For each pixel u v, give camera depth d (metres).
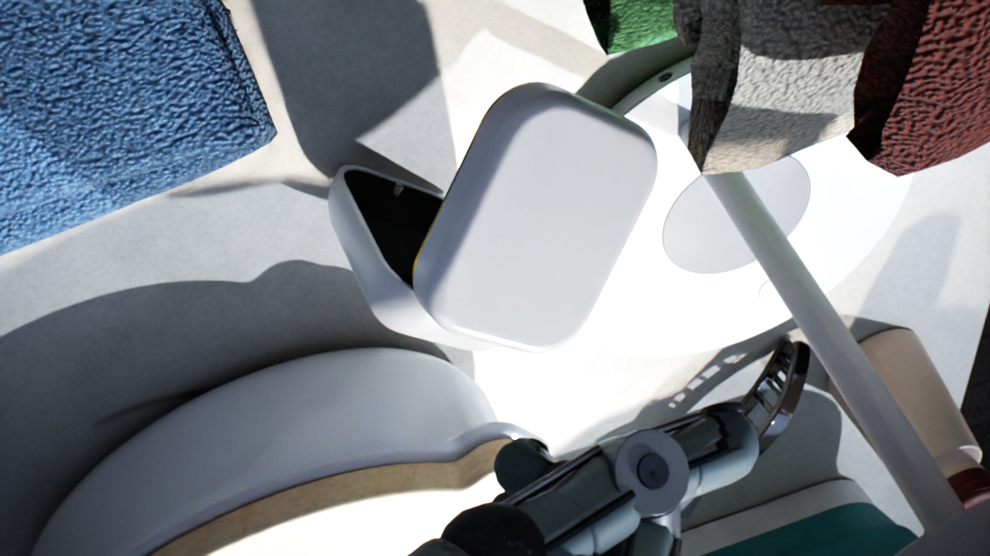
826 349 0.410
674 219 0.541
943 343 0.709
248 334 0.533
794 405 0.638
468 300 0.403
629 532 0.229
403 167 0.499
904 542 0.716
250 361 0.544
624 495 0.227
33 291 0.483
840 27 0.338
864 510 0.748
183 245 0.491
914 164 0.306
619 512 0.225
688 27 0.379
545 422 0.638
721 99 0.401
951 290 0.676
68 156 0.420
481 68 0.479
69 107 0.408
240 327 0.529
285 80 0.455
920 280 0.660
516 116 0.392
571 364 0.613
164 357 0.527
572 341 0.601
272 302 0.525
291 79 0.456
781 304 0.604
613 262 0.428
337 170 0.490
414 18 0.455
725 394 0.671
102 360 0.518
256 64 0.447
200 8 0.409
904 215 0.618
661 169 0.520
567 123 0.400
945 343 0.710
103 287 0.492
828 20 0.335
